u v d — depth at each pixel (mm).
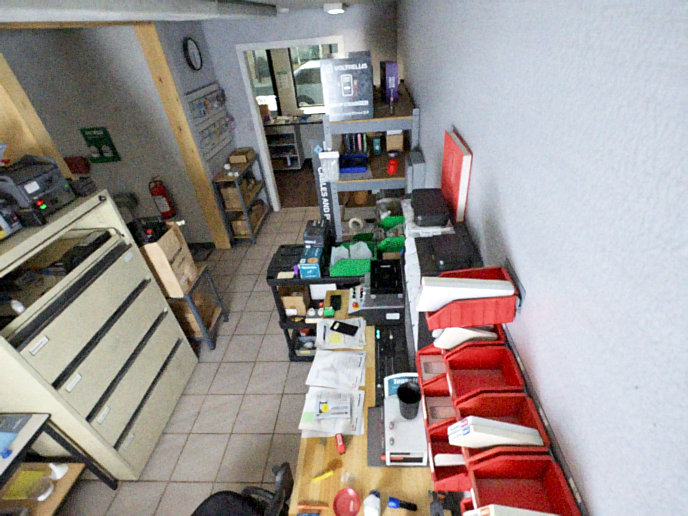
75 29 3041
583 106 450
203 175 3787
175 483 2120
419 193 1152
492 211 826
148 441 2249
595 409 449
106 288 1952
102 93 3347
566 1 480
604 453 434
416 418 1409
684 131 304
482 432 547
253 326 3190
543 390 594
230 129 4435
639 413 371
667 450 336
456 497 1401
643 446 367
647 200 349
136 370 2164
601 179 420
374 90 2943
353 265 2234
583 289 466
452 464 675
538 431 587
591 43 429
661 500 345
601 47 411
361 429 1514
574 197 479
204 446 2297
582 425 480
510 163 704
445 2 1260
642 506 372
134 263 2182
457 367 773
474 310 693
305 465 1412
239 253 4253
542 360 594
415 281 1052
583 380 473
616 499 414
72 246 2049
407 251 1347
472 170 986
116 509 2026
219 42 3911
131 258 2157
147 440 2240
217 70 4080
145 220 2292
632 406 381
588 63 436
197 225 4197
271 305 3413
